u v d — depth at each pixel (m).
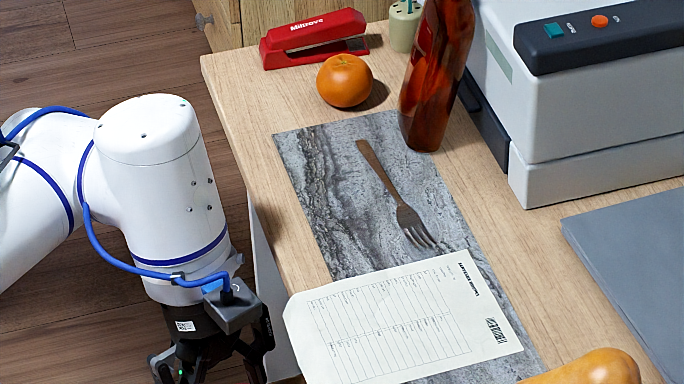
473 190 1.607
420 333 1.446
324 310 1.476
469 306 1.471
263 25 2.687
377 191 1.607
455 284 1.495
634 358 1.417
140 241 1.465
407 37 1.780
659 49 1.491
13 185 1.454
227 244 1.507
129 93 2.996
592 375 1.322
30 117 1.533
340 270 1.517
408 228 1.558
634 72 1.500
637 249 1.501
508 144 1.584
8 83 3.034
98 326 2.510
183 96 2.983
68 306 2.548
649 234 1.517
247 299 1.466
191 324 1.525
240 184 2.775
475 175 1.625
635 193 1.595
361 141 1.668
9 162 1.481
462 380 1.400
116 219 1.473
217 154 2.843
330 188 1.613
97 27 3.175
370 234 1.556
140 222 1.449
